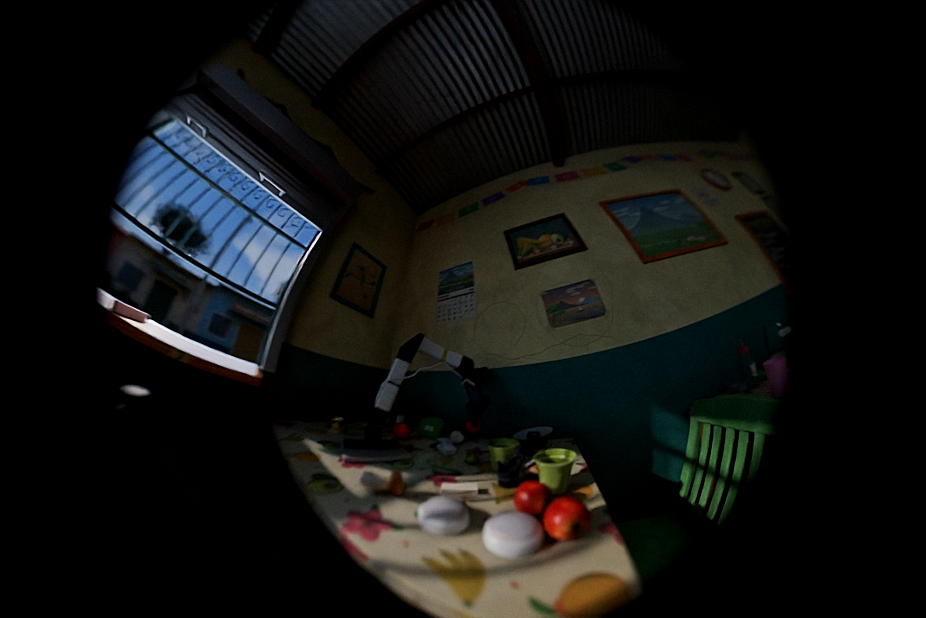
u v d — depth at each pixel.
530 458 0.371
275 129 0.365
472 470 0.341
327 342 0.783
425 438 0.630
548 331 0.721
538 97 0.646
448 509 0.155
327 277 0.855
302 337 0.664
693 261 0.343
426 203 1.823
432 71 0.609
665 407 0.285
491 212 1.287
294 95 0.450
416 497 0.212
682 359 0.302
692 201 0.344
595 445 0.397
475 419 0.561
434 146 1.233
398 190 1.671
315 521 0.285
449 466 0.369
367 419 0.846
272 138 0.395
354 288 1.016
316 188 0.762
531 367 0.696
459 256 1.248
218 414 0.216
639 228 0.585
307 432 0.405
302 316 0.686
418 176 1.530
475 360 0.854
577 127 0.838
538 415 0.585
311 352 0.688
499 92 0.740
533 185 1.178
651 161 0.579
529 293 0.850
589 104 0.601
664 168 0.497
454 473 0.326
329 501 0.138
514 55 0.428
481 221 1.299
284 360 0.554
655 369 0.374
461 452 0.479
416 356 1.062
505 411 0.665
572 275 0.753
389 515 0.147
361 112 0.863
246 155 0.316
